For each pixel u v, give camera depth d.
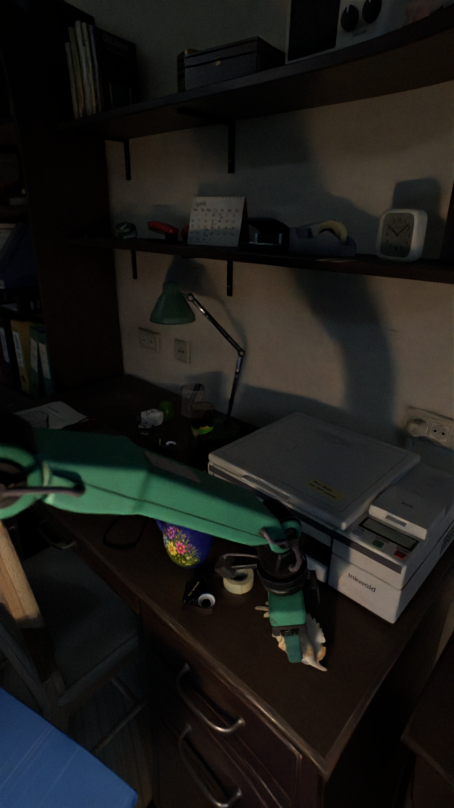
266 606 0.753
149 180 1.483
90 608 1.056
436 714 0.787
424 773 0.773
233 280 1.340
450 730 0.768
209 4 1.151
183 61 1.097
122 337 1.853
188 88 1.020
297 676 0.636
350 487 0.819
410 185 0.927
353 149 0.989
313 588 0.599
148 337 1.709
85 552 0.959
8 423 0.364
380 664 0.655
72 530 0.932
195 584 0.772
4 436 0.340
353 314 1.095
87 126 1.298
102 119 1.217
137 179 1.524
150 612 0.810
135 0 1.321
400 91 0.887
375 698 0.732
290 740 0.567
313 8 0.821
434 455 1.045
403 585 0.680
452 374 0.969
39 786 0.499
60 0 1.363
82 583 1.132
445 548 0.861
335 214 1.060
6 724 0.549
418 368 1.018
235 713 0.691
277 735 0.621
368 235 1.018
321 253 0.943
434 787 0.766
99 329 1.747
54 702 0.870
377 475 0.861
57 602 1.072
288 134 1.089
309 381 1.241
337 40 0.806
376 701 0.745
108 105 1.287
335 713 0.589
